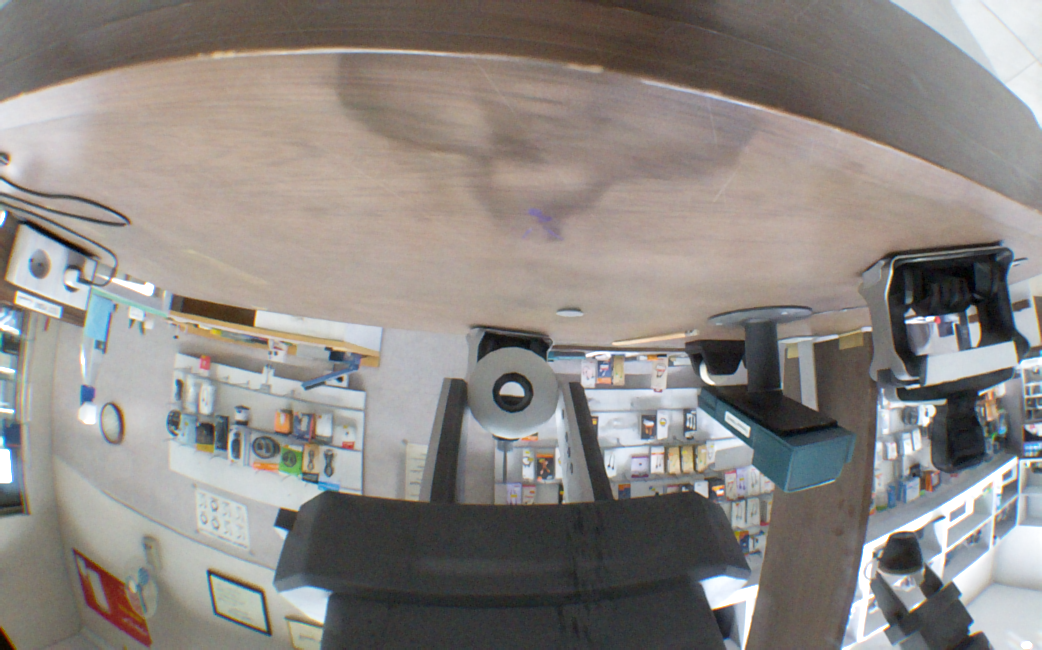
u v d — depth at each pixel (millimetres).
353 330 1519
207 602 954
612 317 430
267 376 1585
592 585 62
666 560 69
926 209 162
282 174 132
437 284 302
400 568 56
